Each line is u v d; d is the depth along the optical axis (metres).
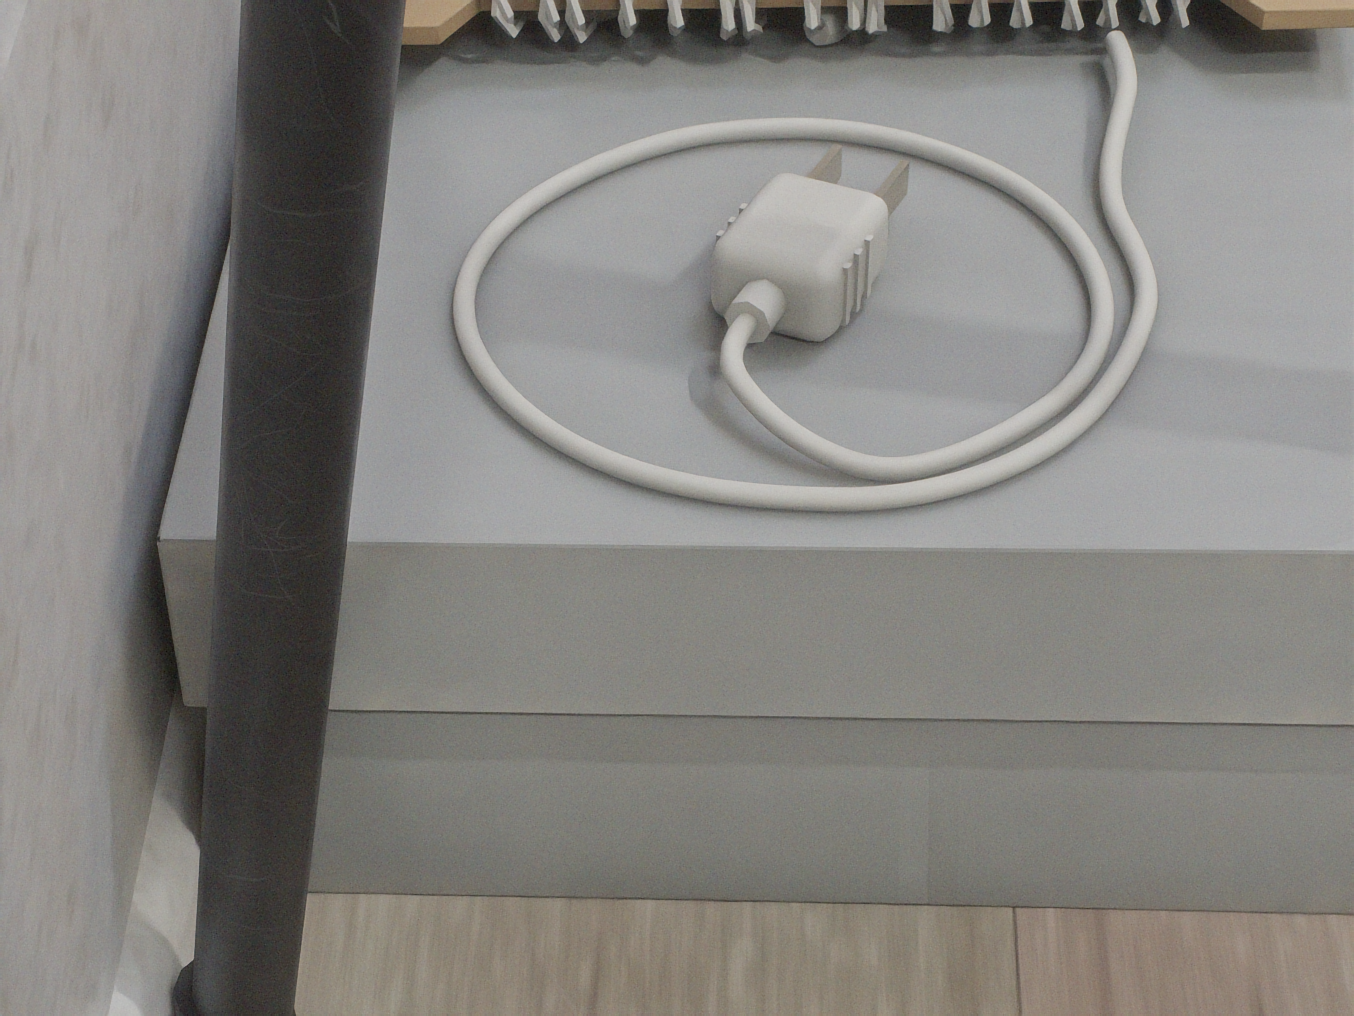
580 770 0.503
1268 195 0.527
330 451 0.393
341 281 0.371
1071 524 0.463
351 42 0.345
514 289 0.516
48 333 0.441
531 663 0.482
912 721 0.491
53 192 0.444
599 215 0.532
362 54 0.347
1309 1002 0.502
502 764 0.503
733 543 0.463
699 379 0.495
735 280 0.497
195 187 0.565
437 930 0.521
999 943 0.514
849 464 0.470
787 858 0.515
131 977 0.493
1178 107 0.550
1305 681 0.474
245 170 0.362
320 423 0.388
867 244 0.499
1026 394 0.488
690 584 0.468
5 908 0.415
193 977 0.486
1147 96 0.553
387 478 0.478
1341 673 0.473
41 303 0.436
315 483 0.396
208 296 0.579
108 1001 0.485
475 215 0.533
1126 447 0.477
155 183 0.525
